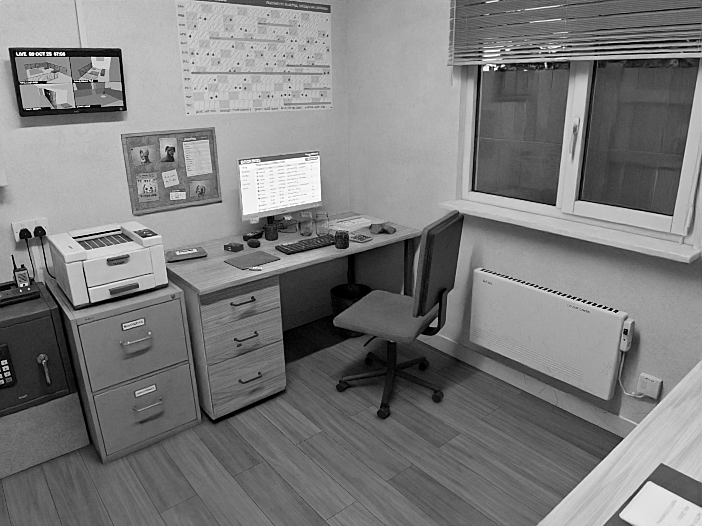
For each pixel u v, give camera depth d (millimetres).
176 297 2238
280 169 2867
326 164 3335
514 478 2096
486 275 2636
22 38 2120
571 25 2047
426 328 2562
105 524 1884
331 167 3367
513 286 2519
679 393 1113
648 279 2095
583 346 2289
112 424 2181
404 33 2827
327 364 3007
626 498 829
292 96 3047
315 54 3078
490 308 2662
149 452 2277
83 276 2040
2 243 2260
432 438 2354
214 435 2393
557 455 2222
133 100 2479
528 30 2199
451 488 2052
